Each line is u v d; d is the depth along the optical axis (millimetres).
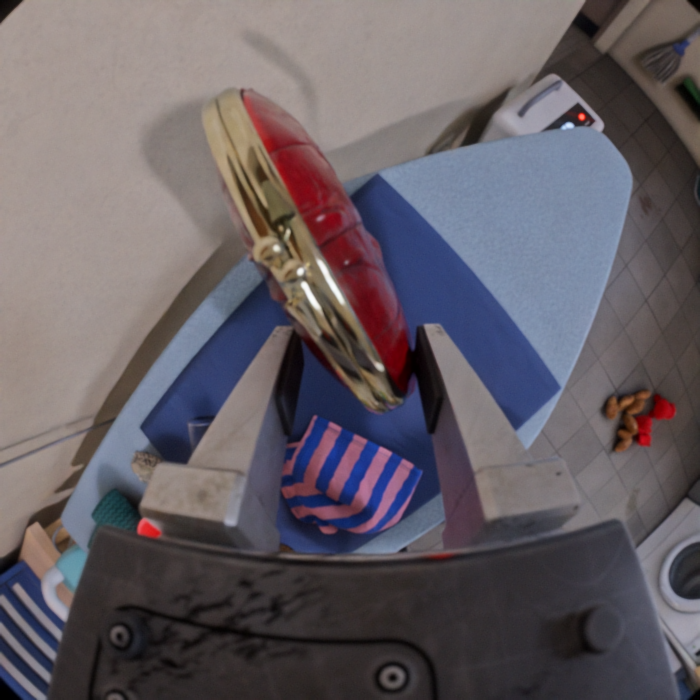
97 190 194
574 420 1155
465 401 69
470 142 958
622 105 928
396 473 311
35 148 116
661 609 768
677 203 965
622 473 1160
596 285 279
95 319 321
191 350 327
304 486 321
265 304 311
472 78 495
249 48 183
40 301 218
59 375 322
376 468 306
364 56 279
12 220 137
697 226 961
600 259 275
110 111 145
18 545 499
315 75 266
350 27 222
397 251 293
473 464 54
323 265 58
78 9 64
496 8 288
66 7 58
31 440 340
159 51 132
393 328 82
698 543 839
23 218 146
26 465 362
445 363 82
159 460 347
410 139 607
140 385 342
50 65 81
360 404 315
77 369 354
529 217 279
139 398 343
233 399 71
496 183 277
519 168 272
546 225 278
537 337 293
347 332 63
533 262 284
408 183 286
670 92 748
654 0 411
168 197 276
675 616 673
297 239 55
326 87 296
